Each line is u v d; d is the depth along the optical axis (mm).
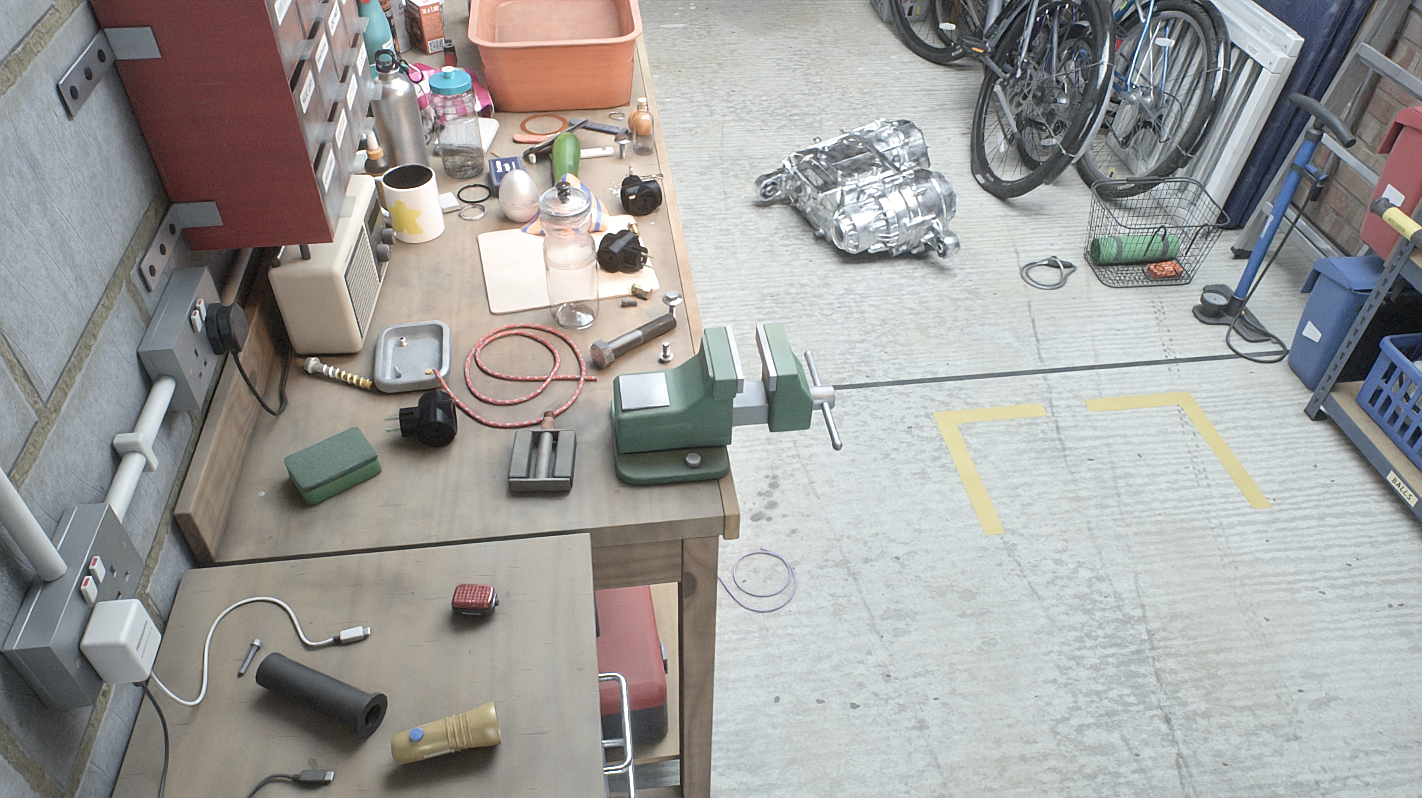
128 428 985
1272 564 2272
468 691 969
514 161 1736
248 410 1257
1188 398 2685
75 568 809
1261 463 2510
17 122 833
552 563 1085
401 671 984
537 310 1466
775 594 2190
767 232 3256
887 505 2387
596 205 1620
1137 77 3314
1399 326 2557
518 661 994
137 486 994
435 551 1095
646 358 1389
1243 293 2894
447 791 894
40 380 837
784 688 2019
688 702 1448
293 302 1310
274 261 1280
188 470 1105
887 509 2378
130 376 998
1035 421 2611
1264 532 2342
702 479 1217
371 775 904
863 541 2304
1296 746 1941
